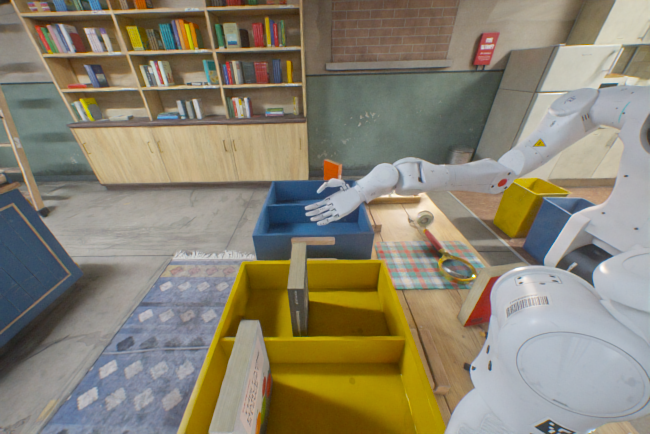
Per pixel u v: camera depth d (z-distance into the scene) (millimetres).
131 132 2711
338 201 720
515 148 732
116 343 1356
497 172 701
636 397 138
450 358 530
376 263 643
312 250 792
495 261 1854
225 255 1984
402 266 774
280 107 2913
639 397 137
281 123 2639
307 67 2695
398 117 2975
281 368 511
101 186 3284
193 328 1424
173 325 1444
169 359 1273
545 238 1763
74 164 3348
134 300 1615
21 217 1356
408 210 1081
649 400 135
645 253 172
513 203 2040
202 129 2686
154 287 1704
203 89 2813
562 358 153
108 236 2263
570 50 2080
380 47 2584
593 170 2726
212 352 445
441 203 2655
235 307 567
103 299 1628
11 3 2416
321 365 515
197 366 1239
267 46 2582
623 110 560
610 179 2853
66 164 3349
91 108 2744
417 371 414
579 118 640
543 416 168
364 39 2548
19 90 2846
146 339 1372
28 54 2650
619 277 157
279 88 2801
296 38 2542
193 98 2867
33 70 2733
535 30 2498
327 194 1154
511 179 722
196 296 1627
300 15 2216
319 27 2500
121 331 1419
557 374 156
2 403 1122
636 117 540
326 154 3239
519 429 184
